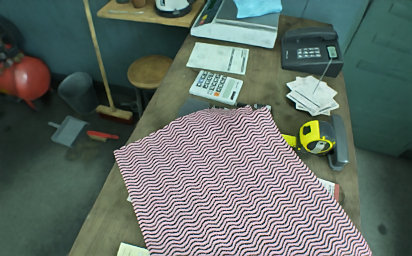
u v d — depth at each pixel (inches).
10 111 74.85
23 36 66.93
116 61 64.87
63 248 48.78
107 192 19.99
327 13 37.74
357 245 16.71
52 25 59.53
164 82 28.56
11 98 78.79
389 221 51.00
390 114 50.82
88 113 73.58
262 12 31.22
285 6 39.25
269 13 31.92
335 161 20.44
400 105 47.71
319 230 17.41
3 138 67.71
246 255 16.71
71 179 59.52
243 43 33.53
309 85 26.64
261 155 21.56
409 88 43.38
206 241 17.38
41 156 63.78
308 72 29.13
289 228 17.67
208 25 31.98
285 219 18.12
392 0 31.66
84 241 17.39
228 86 27.22
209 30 32.57
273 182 20.11
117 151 22.54
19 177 59.50
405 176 58.19
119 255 16.44
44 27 61.01
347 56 43.13
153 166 21.43
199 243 17.28
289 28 36.23
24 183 58.45
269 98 26.72
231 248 17.11
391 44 37.63
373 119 53.97
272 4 31.72
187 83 28.41
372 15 35.13
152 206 19.17
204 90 26.87
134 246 16.87
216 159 21.76
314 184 19.89
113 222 18.40
